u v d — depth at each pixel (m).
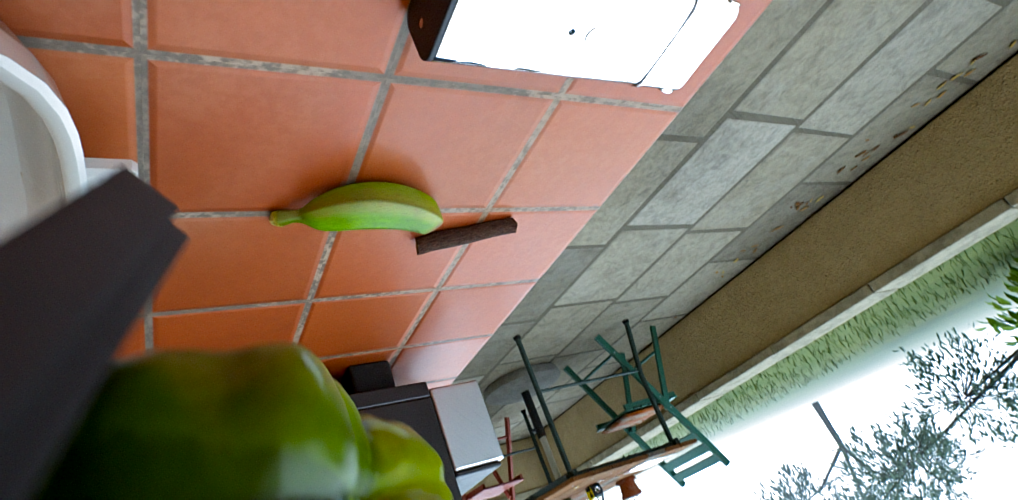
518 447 5.044
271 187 0.311
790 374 7.211
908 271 2.578
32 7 0.199
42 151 0.232
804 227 2.993
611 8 0.244
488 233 0.405
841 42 1.800
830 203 2.874
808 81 1.921
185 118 0.257
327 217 0.315
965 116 2.389
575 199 0.427
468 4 0.219
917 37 1.923
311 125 0.285
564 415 4.776
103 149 0.256
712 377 3.521
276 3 0.227
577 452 4.654
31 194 0.254
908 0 1.738
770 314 3.178
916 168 2.548
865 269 2.748
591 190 0.424
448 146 0.332
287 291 0.400
